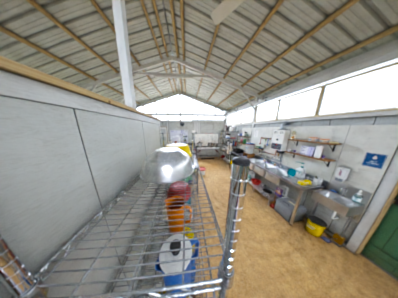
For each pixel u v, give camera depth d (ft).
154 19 5.967
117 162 1.536
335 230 5.147
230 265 0.594
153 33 6.590
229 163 16.011
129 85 1.976
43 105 0.714
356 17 3.545
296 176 6.248
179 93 17.904
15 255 0.486
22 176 0.606
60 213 0.801
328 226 5.438
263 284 3.619
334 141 5.076
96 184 1.159
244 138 13.528
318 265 4.079
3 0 3.314
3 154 0.534
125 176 1.728
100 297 0.525
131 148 1.942
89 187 1.071
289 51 5.535
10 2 3.430
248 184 10.697
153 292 0.558
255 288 3.525
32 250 0.625
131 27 5.976
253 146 10.952
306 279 3.687
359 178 4.269
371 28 3.658
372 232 3.997
